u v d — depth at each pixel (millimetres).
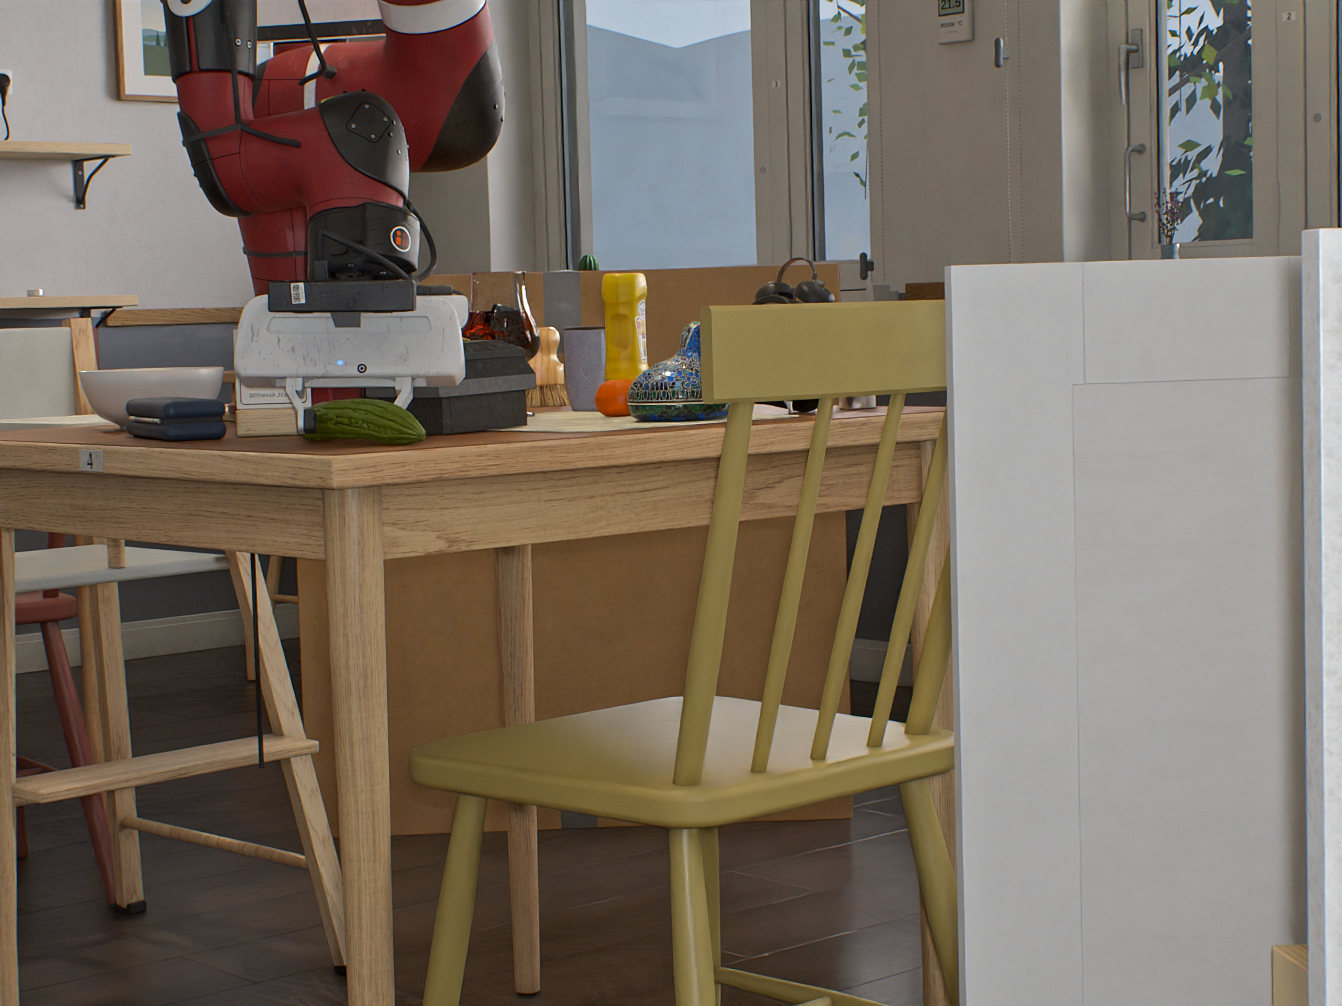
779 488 2303
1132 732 1567
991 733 1554
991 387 1537
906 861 3692
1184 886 1579
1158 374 1549
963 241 5178
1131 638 1562
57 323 6052
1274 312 1555
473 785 2130
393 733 3972
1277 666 1575
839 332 1933
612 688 3980
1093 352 1543
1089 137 5016
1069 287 1538
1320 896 952
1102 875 1572
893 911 3388
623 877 3639
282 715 3119
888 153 5323
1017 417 1541
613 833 3950
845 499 2362
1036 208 5020
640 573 3967
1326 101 4663
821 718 2085
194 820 4157
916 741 2168
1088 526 1554
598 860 3758
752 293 3940
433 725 3973
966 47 5132
